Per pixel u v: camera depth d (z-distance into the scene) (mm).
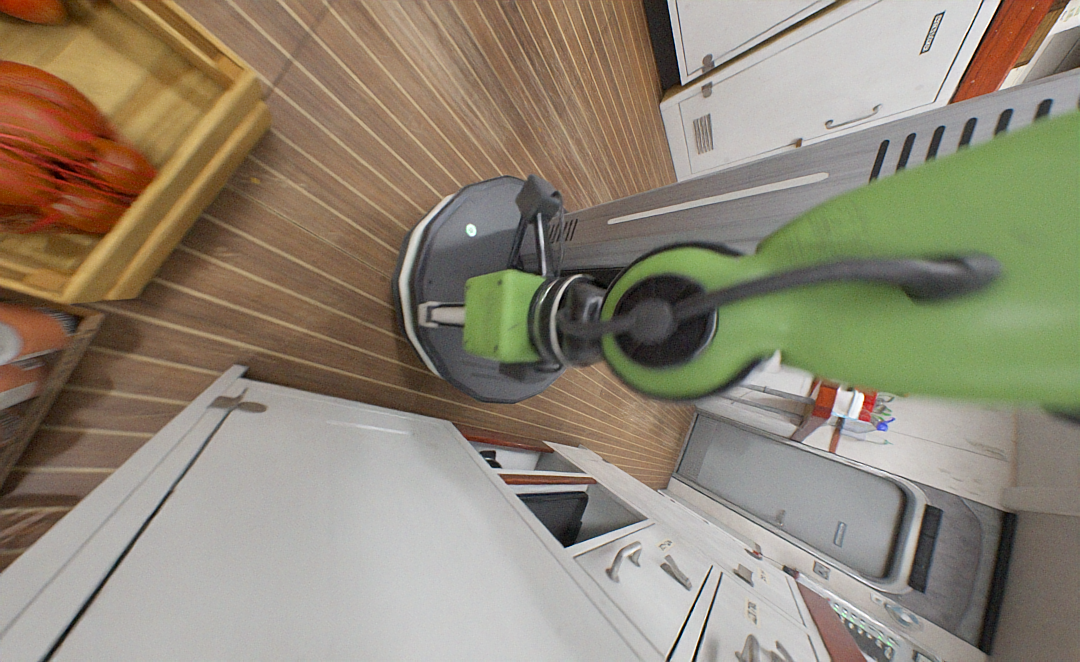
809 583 2076
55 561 140
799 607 566
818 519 2331
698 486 2916
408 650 174
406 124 553
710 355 81
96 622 127
